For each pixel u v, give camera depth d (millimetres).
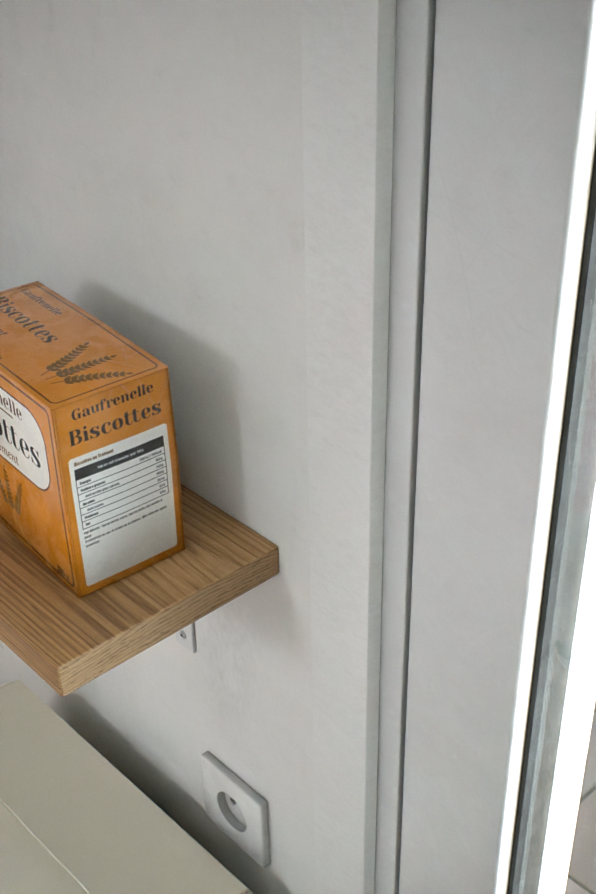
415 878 848
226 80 667
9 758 1113
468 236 575
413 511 695
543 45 502
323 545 751
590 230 537
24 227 916
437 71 550
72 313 802
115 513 757
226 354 773
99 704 1184
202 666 976
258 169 676
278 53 626
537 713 702
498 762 720
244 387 772
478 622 683
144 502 769
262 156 668
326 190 621
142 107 738
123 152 773
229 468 824
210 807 1052
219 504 854
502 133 536
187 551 811
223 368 782
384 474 696
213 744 1018
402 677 763
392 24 557
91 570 766
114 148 779
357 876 887
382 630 759
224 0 642
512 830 756
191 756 1063
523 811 746
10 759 1112
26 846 1033
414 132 575
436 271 600
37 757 1113
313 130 611
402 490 689
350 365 662
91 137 795
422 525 687
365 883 887
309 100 605
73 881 1000
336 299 649
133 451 745
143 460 753
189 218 745
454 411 630
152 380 732
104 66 752
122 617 753
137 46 717
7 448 776
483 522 646
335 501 723
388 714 792
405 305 627
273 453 776
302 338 705
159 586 779
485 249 570
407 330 633
